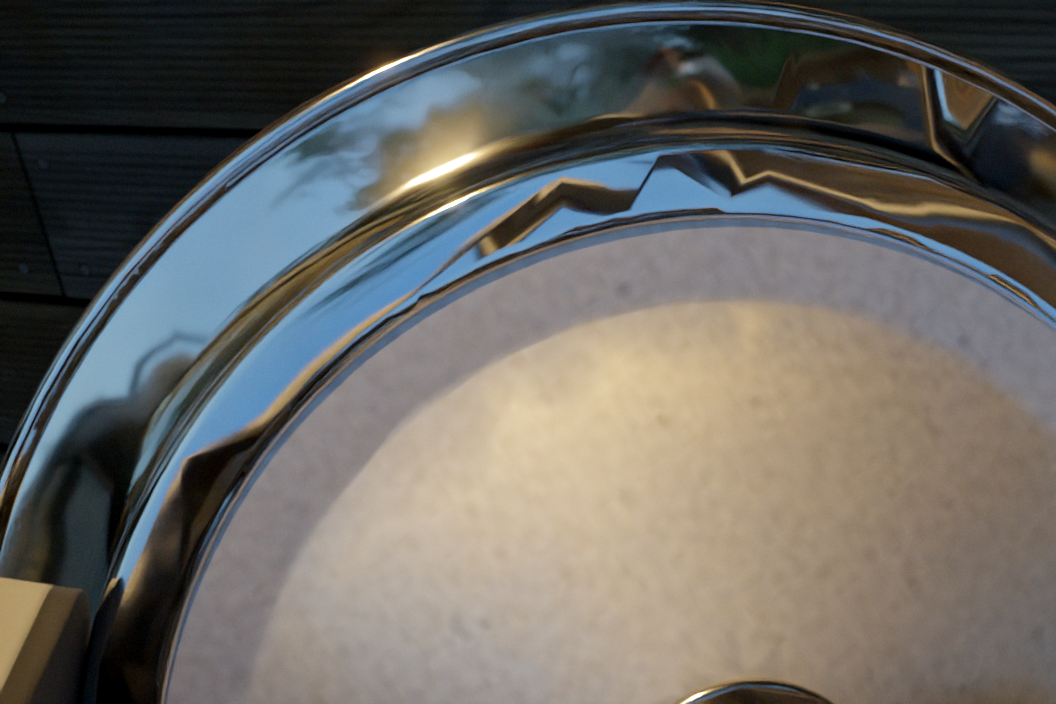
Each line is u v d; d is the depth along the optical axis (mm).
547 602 124
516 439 126
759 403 127
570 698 124
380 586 126
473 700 125
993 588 129
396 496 126
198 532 126
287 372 125
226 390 125
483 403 127
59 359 133
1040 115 138
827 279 129
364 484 127
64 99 1620
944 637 127
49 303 1746
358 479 127
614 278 127
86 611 125
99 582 131
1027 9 1244
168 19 1535
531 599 125
